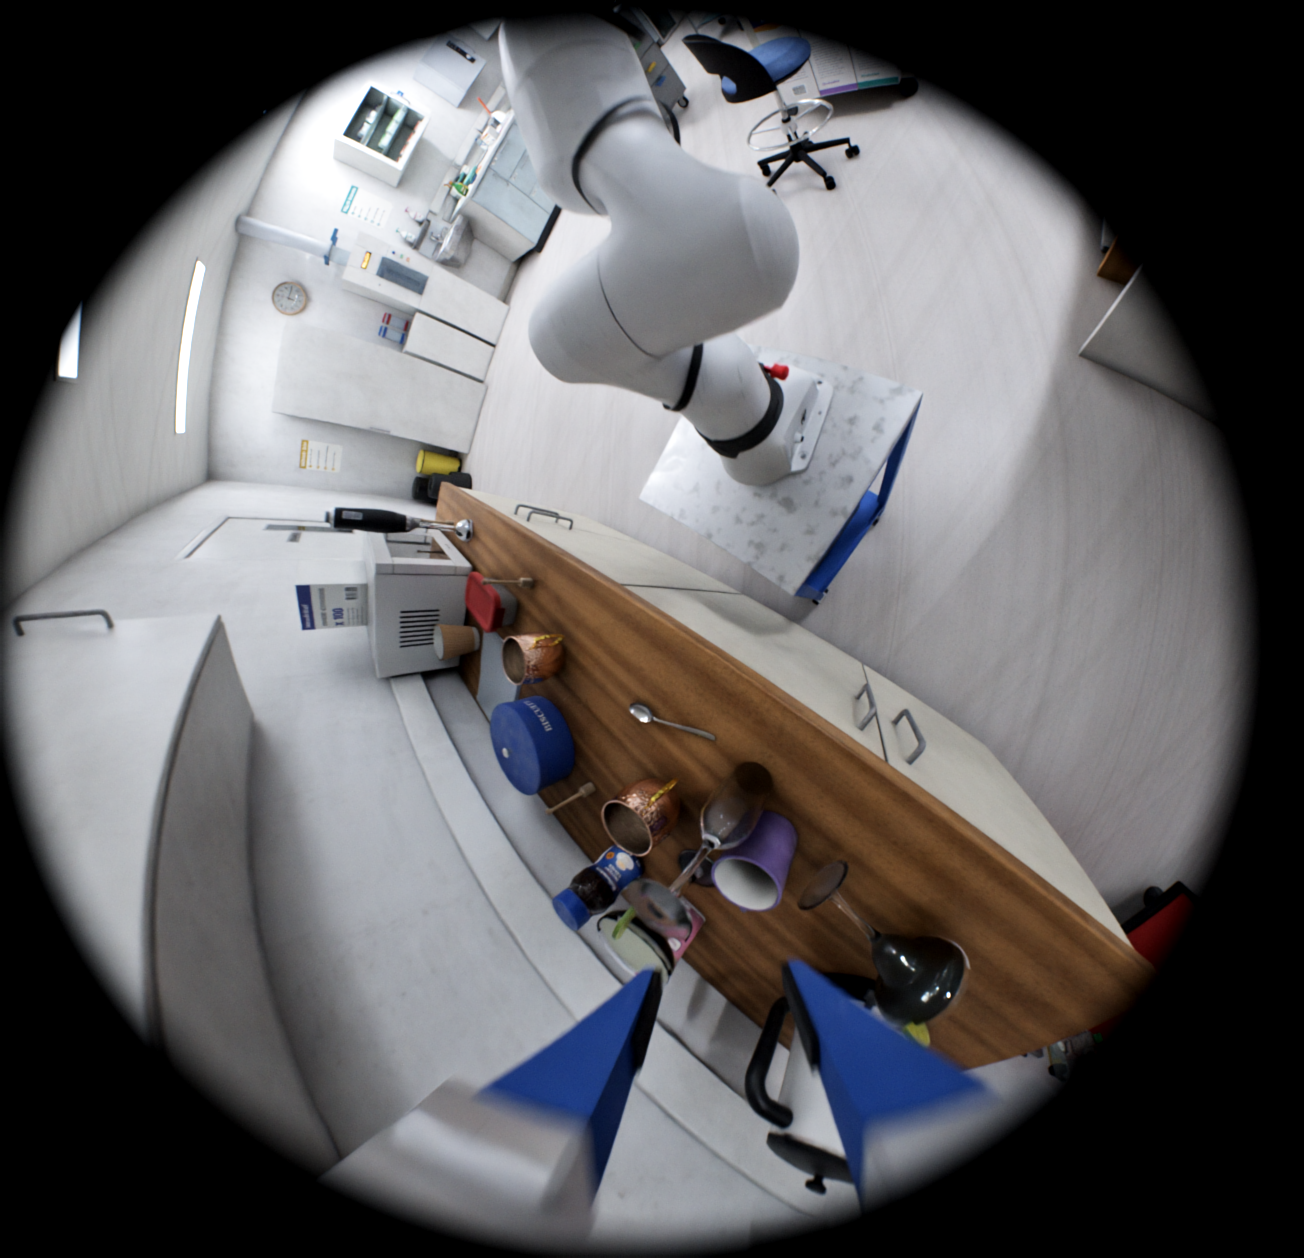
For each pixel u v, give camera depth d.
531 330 0.209
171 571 0.608
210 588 0.675
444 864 0.458
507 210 1.439
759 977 0.330
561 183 0.105
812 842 0.290
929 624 0.768
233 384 1.223
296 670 0.648
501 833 0.525
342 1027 0.172
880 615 0.871
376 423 2.078
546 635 0.485
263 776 0.397
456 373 2.294
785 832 0.288
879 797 0.244
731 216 0.091
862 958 0.236
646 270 0.131
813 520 0.400
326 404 1.689
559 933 0.395
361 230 1.130
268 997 0.141
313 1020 0.160
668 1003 0.354
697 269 0.121
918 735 0.316
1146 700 0.294
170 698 0.202
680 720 0.402
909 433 0.351
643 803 0.357
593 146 0.077
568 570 0.524
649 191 0.093
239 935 0.160
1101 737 0.392
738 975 0.355
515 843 0.558
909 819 0.223
